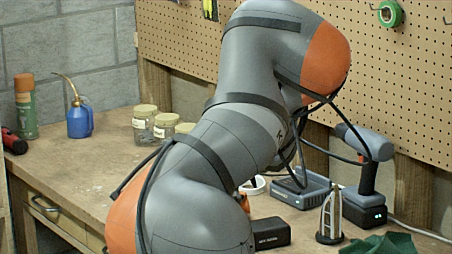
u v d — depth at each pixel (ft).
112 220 5.160
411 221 8.286
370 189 7.995
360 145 7.844
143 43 10.891
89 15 10.817
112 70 11.153
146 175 5.236
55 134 10.440
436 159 7.603
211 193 5.056
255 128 5.328
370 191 8.003
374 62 7.951
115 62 11.151
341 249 7.523
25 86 10.109
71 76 10.874
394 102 7.857
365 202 7.929
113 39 11.064
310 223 8.151
